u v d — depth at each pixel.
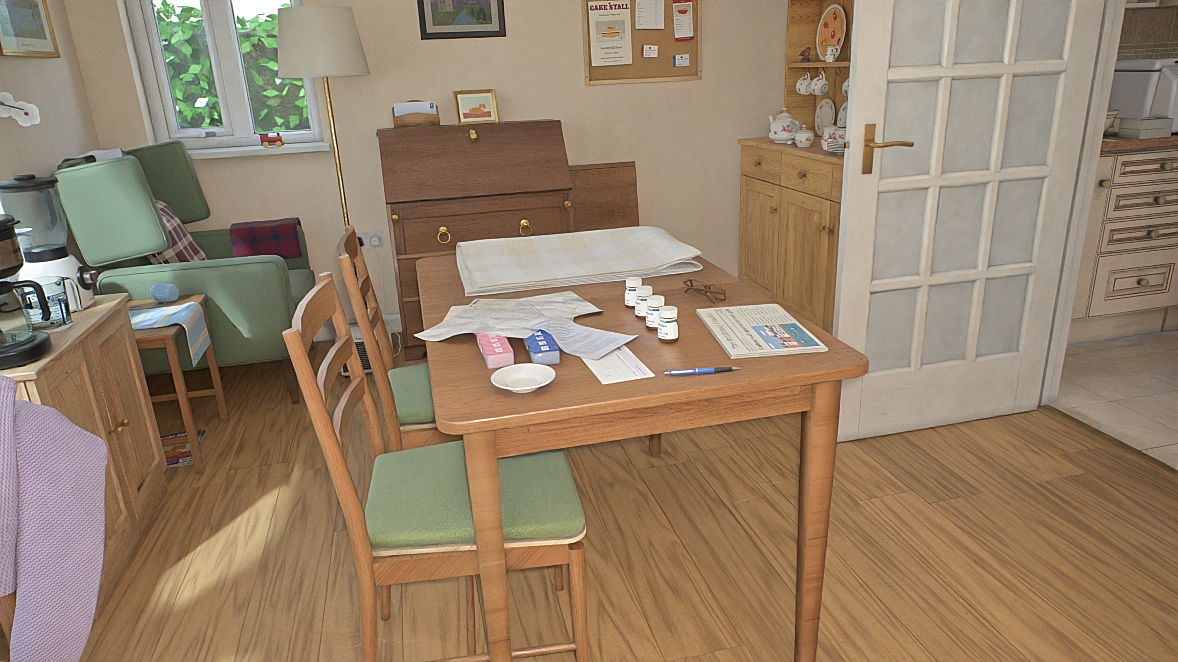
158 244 2.858
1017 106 2.455
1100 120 2.579
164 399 2.971
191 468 2.701
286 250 3.559
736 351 1.468
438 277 2.107
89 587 1.188
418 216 3.426
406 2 3.550
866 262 2.480
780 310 1.692
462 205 3.458
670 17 3.852
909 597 1.918
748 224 4.074
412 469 1.676
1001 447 2.615
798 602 1.653
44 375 1.803
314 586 2.052
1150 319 3.516
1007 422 2.786
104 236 2.802
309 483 2.569
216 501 2.484
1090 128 2.565
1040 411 2.859
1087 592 1.910
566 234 2.309
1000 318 2.704
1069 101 2.478
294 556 2.183
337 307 1.643
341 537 2.263
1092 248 3.231
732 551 2.125
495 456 1.330
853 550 2.107
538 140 3.576
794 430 2.793
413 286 3.514
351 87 3.604
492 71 3.735
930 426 2.759
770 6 3.969
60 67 3.121
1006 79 2.398
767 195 3.824
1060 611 1.850
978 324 2.669
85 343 2.041
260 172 3.623
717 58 3.986
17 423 1.137
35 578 1.128
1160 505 2.253
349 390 1.627
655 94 3.965
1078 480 2.399
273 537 2.277
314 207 3.730
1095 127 2.583
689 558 2.103
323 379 1.433
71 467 1.180
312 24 3.126
